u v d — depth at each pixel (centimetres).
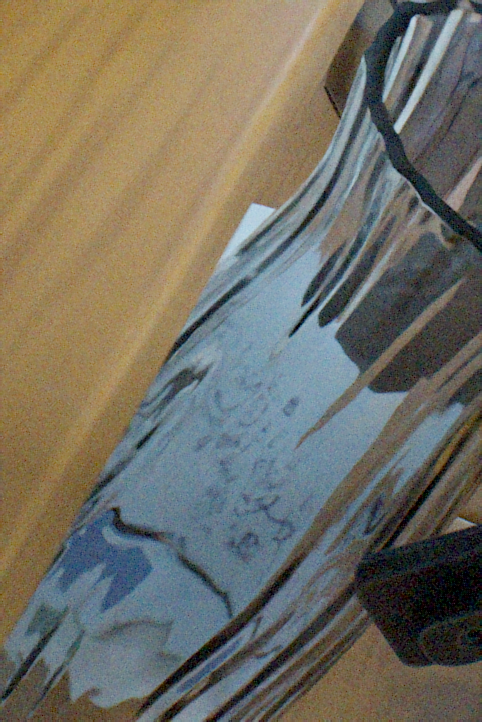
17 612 14.5
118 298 16.0
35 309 15.7
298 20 20.0
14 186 16.9
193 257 16.9
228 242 18.8
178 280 16.6
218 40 19.4
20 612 14.6
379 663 52.9
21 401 14.8
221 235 18.1
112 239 16.6
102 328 15.7
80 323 15.7
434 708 51.9
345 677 52.3
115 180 17.3
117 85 18.5
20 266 16.1
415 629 31.8
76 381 15.1
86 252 16.4
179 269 16.6
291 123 20.3
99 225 16.7
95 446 15.2
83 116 18.0
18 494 14.1
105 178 17.3
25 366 15.2
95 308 15.9
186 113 18.3
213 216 17.3
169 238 16.8
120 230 16.7
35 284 16.0
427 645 31.0
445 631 30.7
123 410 16.0
